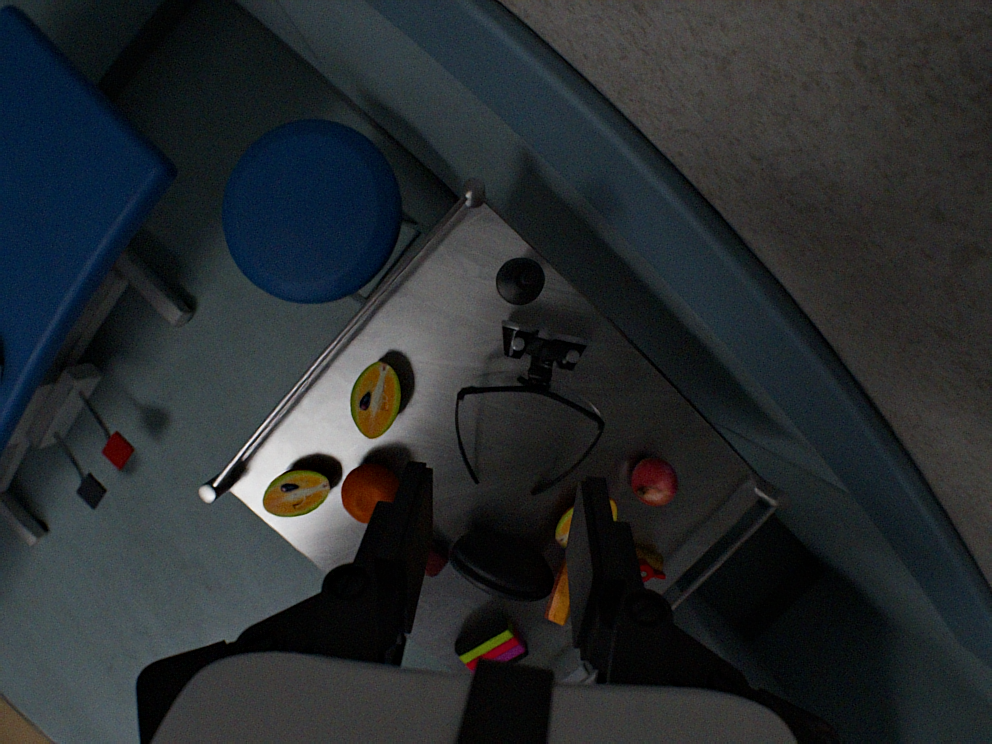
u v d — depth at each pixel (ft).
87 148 2.428
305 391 1.736
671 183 1.054
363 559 0.380
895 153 0.545
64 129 2.404
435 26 1.197
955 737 2.528
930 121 0.460
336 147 2.594
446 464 1.784
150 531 4.840
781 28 0.535
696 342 2.119
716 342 1.886
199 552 4.881
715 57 0.678
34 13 2.758
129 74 4.075
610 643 0.336
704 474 1.810
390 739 0.199
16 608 4.993
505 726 0.204
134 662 5.098
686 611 3.923
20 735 5.343
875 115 0.525
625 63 0.874
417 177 4.383
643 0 0.685
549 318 1.715
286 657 0.233
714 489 1.820
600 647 0.346
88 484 4.125
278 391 4.644
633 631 0.311
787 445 2.216
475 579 1.588
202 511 4.812
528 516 1.819
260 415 4.675
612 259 2.114
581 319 1.717
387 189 2.663
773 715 0.216
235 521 4.832
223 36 4.127
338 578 0.347
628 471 1.801
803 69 0.563
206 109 4.233
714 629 3.888
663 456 1.796
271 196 2.620
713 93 0.755
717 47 0.656
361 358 1.723
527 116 1.288
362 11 1.734
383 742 0.197
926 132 0.477
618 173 1.157
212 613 4.992
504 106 1.351
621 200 1.286
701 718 0.212
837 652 3.916
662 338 2.585
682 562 1.863
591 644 0.357
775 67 0.600
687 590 1.740
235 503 4.804
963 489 1.030
